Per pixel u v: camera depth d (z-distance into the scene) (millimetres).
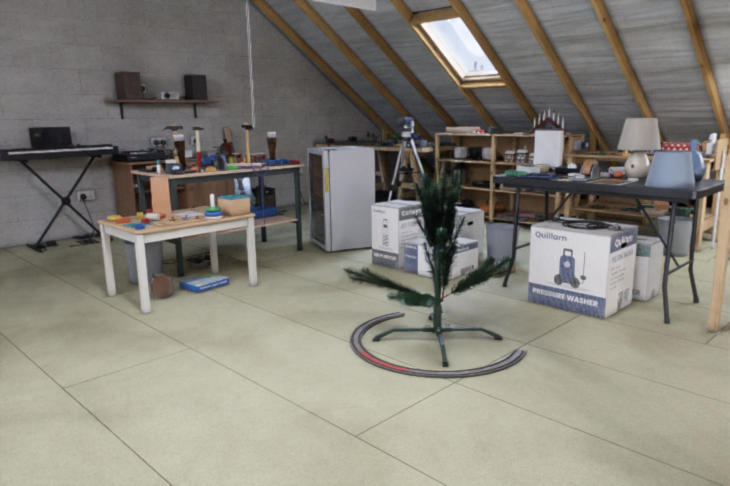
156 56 6016
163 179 3910
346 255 4850
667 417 2243
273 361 2789
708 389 2463
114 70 5744
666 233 4658
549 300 3517
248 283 4083
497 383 2534
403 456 2006
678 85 5091
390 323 3270
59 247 5291
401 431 2163
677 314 3360
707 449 2033
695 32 4374
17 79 5181
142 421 2262
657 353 2828
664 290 3218
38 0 5211
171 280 3804
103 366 2764
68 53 5437
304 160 7566
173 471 1943
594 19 4774
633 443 2071
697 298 3542
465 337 3054
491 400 2386
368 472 1920
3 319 3429
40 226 5477
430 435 2134
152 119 6078
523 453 2016
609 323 3230
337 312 3463
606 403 2353
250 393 2473
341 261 4655
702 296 3676
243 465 1969
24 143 5288
